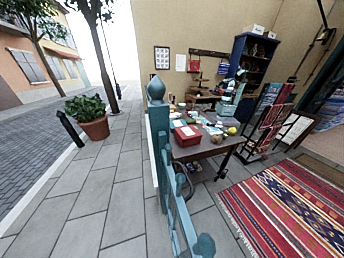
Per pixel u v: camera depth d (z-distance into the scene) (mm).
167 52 1626
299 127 1563
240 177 1299
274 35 1775
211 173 1160
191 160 789
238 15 1628
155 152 435
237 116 2486
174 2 1313
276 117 1268
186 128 794
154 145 411
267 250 709
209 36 1683
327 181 1211
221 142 784
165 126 377
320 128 2171
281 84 1120
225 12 1551
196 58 1824
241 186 1184
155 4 1269
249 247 728
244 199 1051
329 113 2021
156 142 406
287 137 1700
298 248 707
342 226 805
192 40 1643
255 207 979
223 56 1902
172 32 1501
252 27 1583
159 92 308
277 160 1563
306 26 1495
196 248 131
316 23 1391
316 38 1423
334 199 1012
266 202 1017
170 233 732
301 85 1685
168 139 418
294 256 672
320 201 1001
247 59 2138
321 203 983
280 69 1938
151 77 1639
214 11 1502
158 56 1618
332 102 1948
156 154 444
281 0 1684
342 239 731
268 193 1101
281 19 1769
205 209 977
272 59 2037
